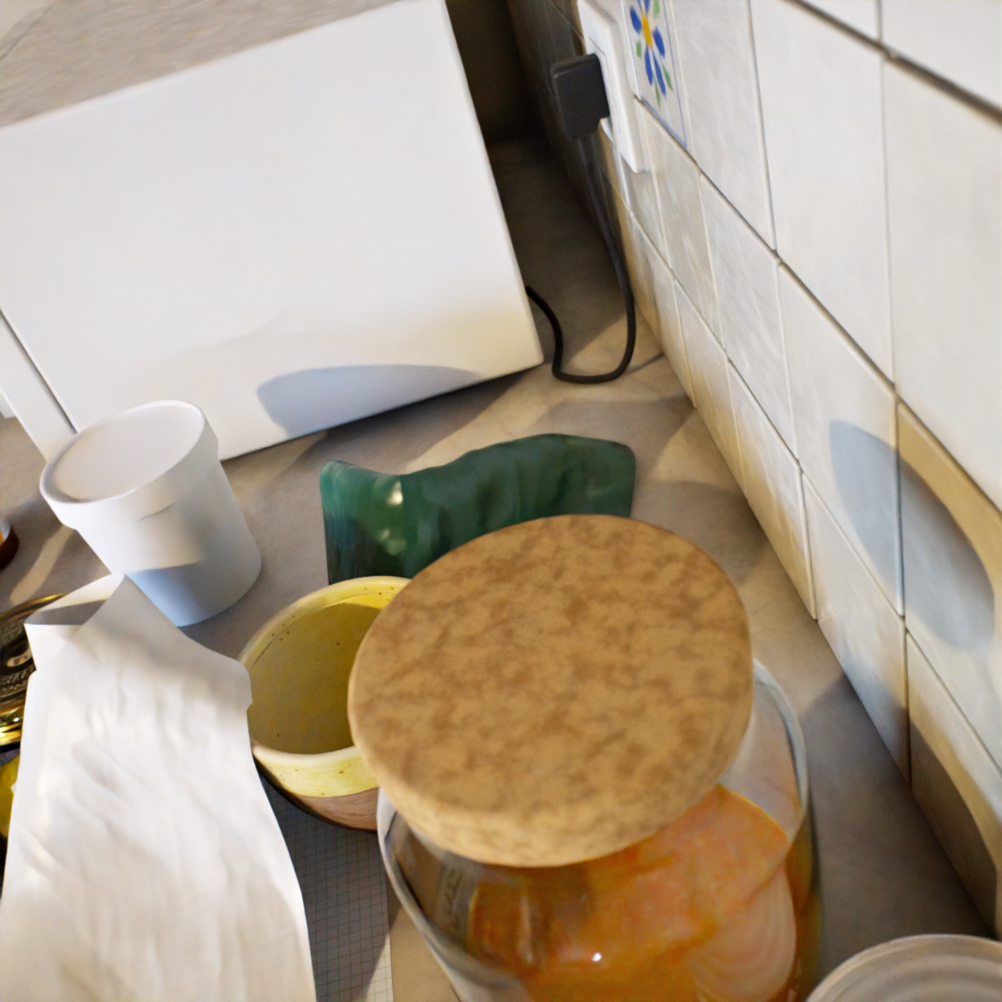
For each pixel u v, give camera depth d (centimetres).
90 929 43.6
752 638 52.4
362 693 25.5
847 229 31.3
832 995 27.8
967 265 24.1
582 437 64.1
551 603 26.3
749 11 34.5
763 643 52.0
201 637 63.3
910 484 32.4
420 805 22.6
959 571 30.5
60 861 44.2
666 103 50.2
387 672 25.8
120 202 64.2
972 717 33.2
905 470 32.5
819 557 47.2
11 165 62.0
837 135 29.9
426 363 73.7
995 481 26.2
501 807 21.9
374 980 43.3
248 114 62.2
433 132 64.4
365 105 62.9
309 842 49.6
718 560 57.3
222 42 63.5
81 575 71.7
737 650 23.6
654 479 64.1
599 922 33.2
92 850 44.3
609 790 21.6
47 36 82.1
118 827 44.4
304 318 70.4
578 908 33.8
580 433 69.8
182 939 43.5
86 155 62.3
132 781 44.0
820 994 27.9
